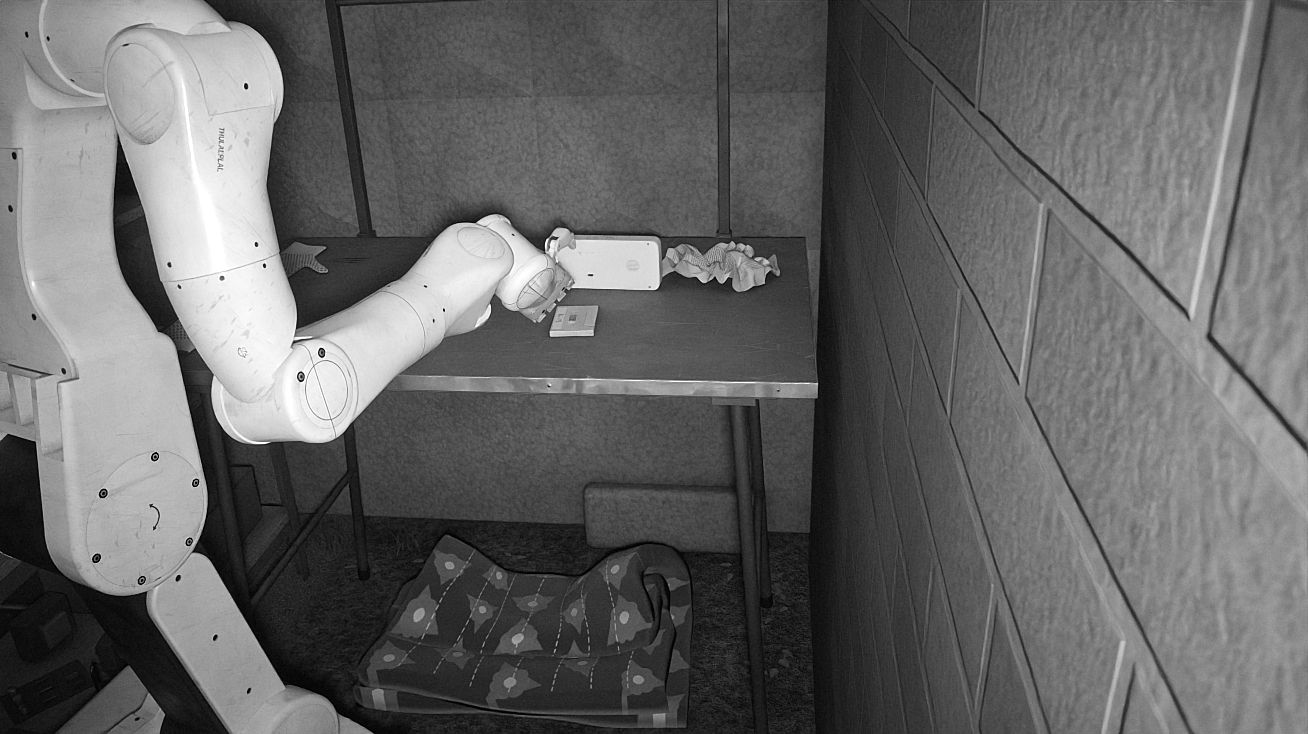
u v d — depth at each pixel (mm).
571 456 2204
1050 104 326
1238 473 190
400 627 1765
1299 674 165
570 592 1898
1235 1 193
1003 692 376
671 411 2128
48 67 781
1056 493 313
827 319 1620
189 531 1006
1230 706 190
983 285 428
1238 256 191
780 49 1768
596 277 1608
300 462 2301
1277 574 174
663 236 1958
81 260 905
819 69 1790
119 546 932
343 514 2348
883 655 765
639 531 2214
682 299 1560
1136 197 247
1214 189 202
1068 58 306
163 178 739
